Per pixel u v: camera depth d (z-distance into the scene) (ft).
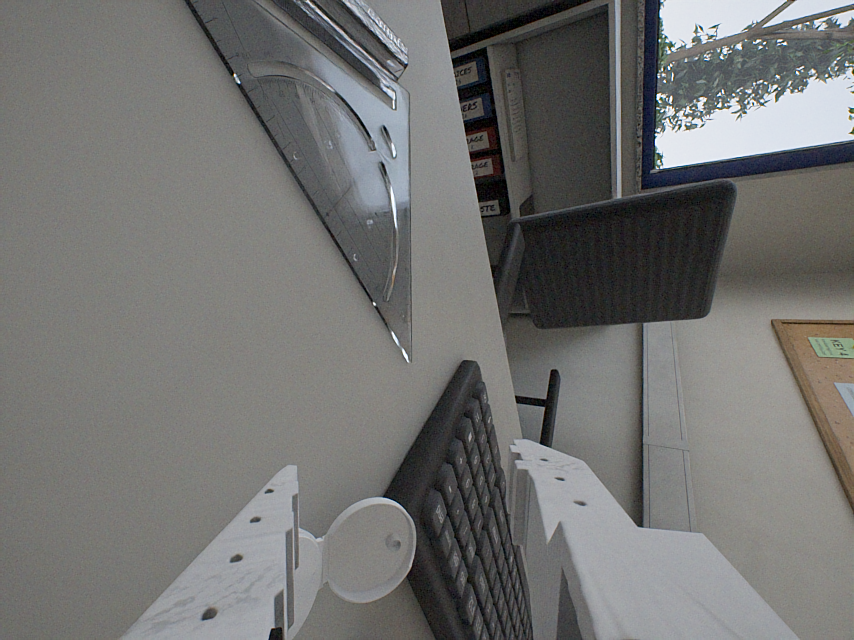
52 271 0.289
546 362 4.819
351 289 0.591
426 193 0.793
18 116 0.272
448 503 0.728
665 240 2.772
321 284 0.535
